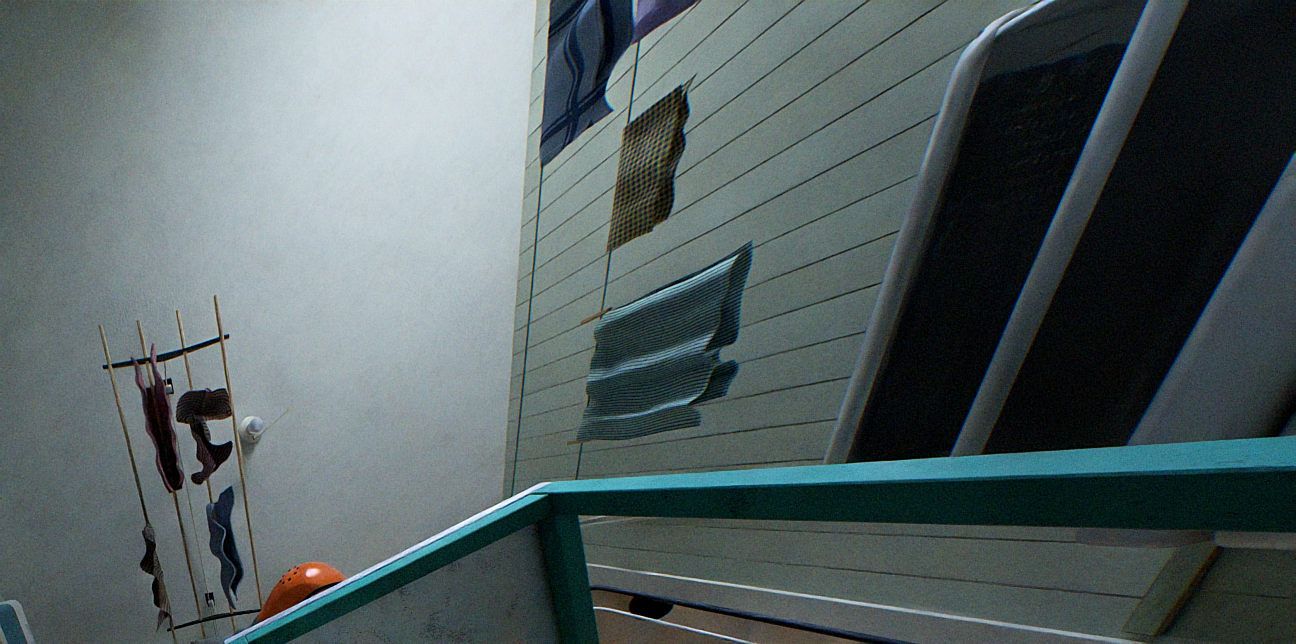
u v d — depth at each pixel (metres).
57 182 1.485
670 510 0.342
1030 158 0.497
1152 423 0.405
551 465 1.636
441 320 1.660
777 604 1.067
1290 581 0.570
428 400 1.763
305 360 1.701
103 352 1.677
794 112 0.895
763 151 0.948
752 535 1.100
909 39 0.754
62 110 1.418
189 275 1.591
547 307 1.520
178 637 2.140
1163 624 0.647
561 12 0.894
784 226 0.940
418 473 1.870
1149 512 0.173
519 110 1.440
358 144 1.464
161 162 1.471
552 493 0.440
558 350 1.513
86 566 1.995
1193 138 0.411
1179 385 0.391
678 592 1.280
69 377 1.706
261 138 1.453
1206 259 0.448
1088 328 0.469
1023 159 0.497
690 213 1.089
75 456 1.816
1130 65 0.390
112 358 1.685
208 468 1.387
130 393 1.732
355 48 1.378
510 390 1.751
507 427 1.806
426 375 1.729
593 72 0.845
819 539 0.985
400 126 1.449
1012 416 0.501
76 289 1.600
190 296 1.615
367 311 1.644
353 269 1.594
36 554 1.969
